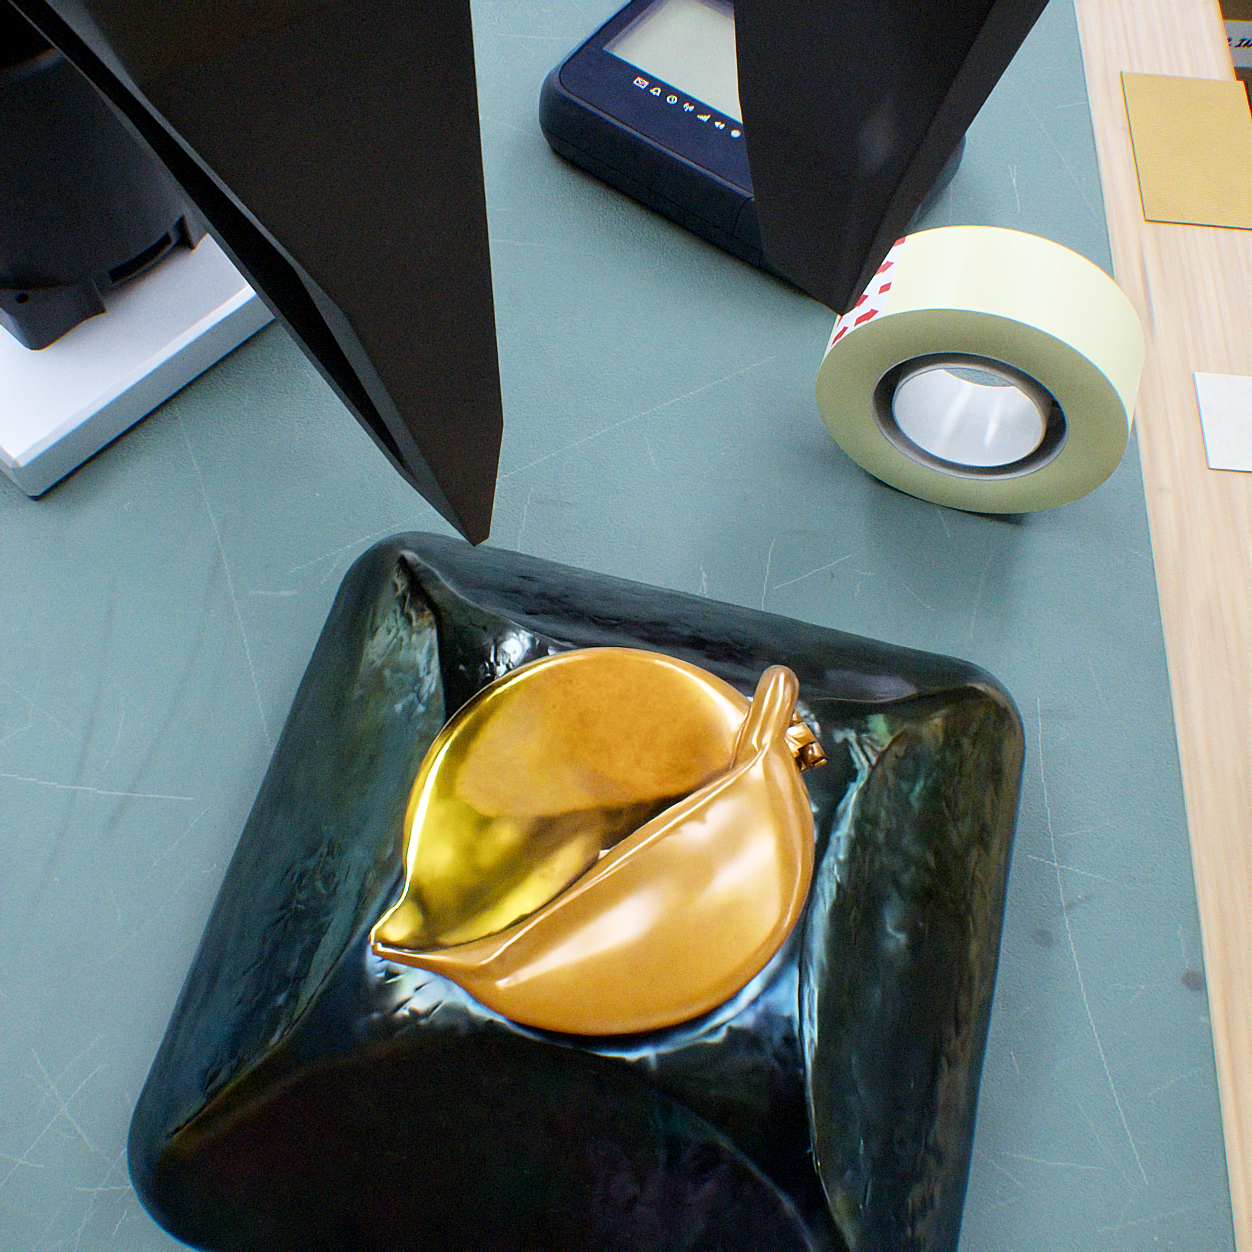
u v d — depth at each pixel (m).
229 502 0.271
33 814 0.242
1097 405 0.237
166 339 0.273
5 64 0.225
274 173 0.065
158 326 0.274
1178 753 0.257
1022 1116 0.224
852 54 0.114
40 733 0.248
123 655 0.256
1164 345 0.300
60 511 0.269
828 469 0.279
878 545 0.271
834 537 0.272
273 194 0.066
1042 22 0.342
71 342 0.272
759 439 0.282
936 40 0.107
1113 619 0.265
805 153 0.122
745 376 0.289
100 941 0.232
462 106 0.071
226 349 0.284
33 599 0.261
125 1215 0.213
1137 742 0.254
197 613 0.260
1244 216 0.318
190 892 0.236
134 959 0.231
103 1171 0.216
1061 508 0.277
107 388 0.267
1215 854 0.248
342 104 0.065
